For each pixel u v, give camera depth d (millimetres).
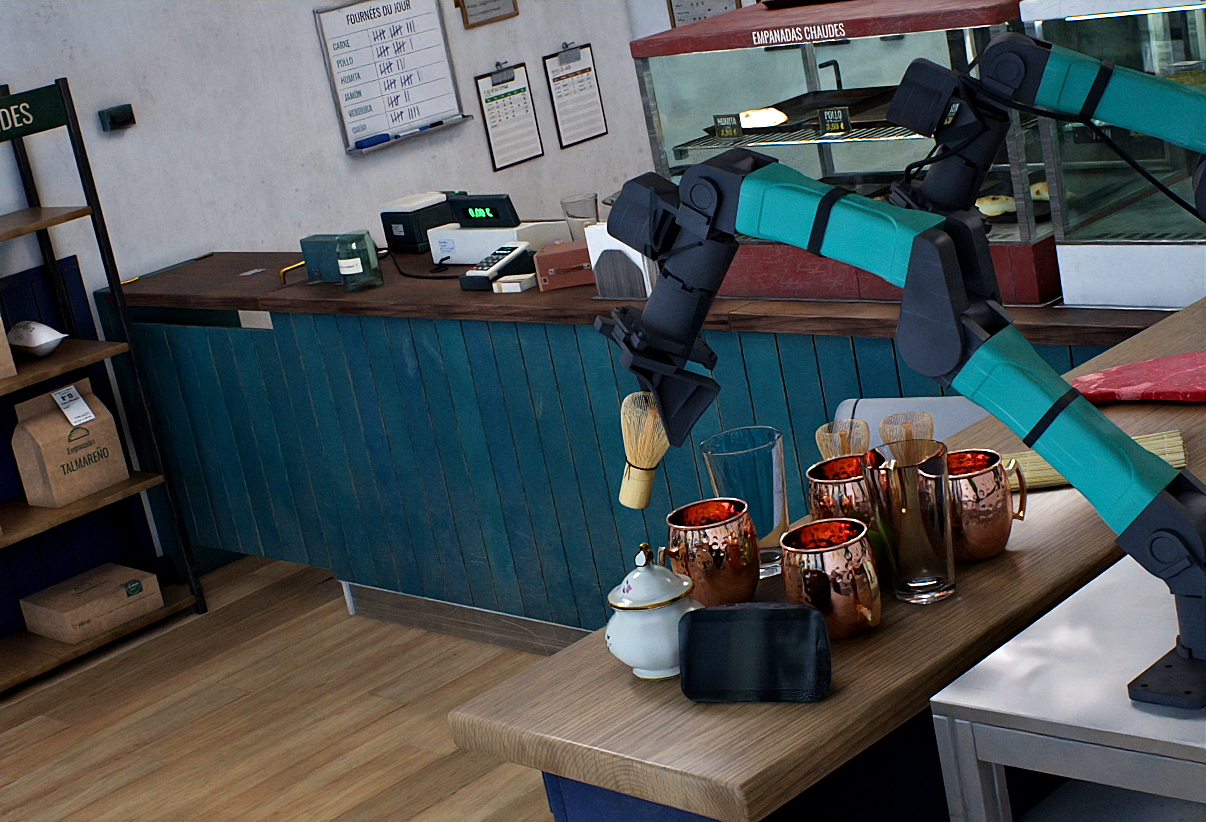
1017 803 2507
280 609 5740
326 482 5413
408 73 6655
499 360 4723
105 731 5118
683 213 1912
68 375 5899
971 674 1857
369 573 5405
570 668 2102
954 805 1847
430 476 5065
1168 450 2345
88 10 5881
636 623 2005
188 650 5568
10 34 5725
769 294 4159
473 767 4479
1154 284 3506
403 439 5098
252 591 5940
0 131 5340
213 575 6158
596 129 7219
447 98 6768
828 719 1865
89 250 5927
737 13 4323
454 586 5144
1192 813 2438
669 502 4459
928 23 3662
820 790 2256
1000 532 2143
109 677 5489
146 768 4839
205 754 4849
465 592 5118
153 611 5751
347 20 6481
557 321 4500
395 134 6626
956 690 1831
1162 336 2814
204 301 5517
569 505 4711
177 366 5789
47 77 5807
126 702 5283
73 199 5883
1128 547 1769
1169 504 1736
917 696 1925
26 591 5848
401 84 6638
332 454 5348
